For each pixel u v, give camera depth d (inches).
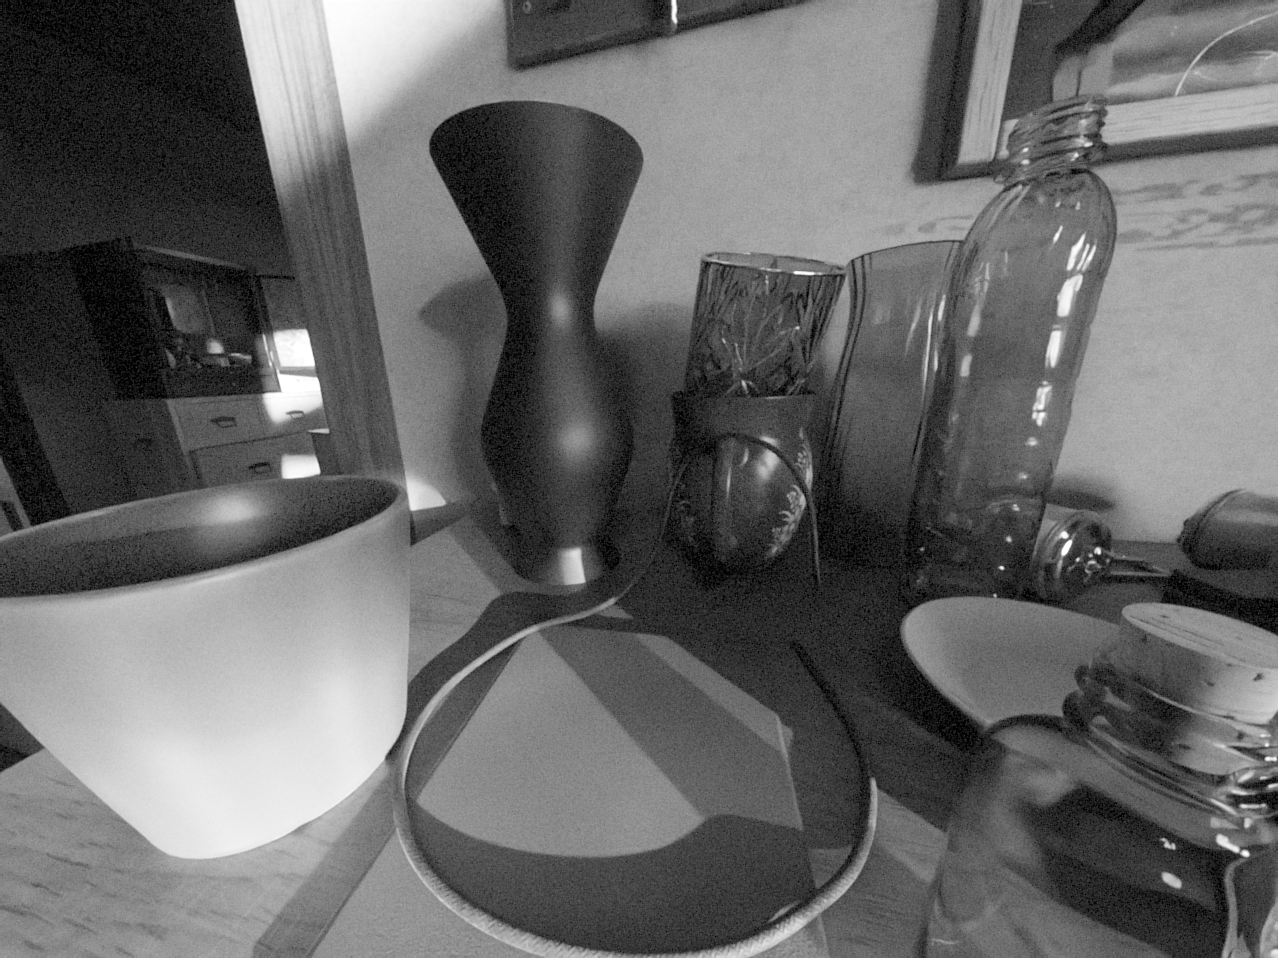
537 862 4.53
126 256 59.25
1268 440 11.37
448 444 18.52
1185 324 11.18
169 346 74.28
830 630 8.61
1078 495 12.90
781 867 4.42
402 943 3.89
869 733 6.16
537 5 12.65
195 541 6.23
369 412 19.17
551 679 7.26
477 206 8.52
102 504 72.02
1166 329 11.31
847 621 8.90
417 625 9.17
